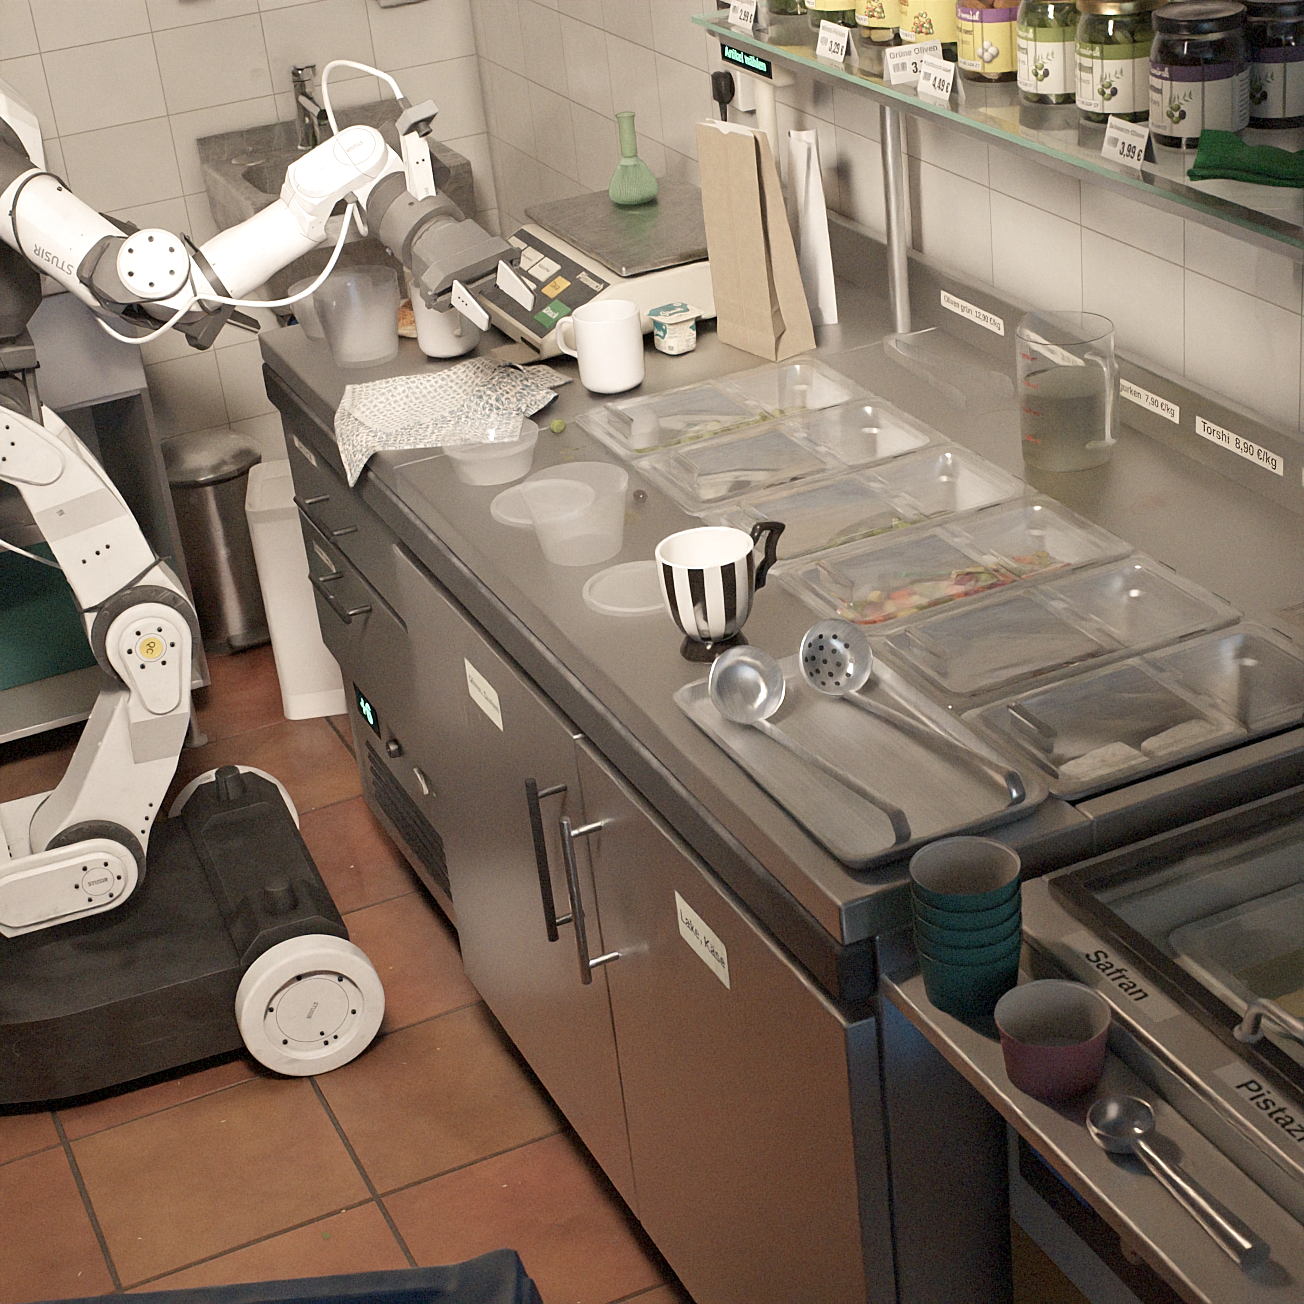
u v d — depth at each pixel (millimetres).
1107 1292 1911
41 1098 3212
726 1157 2340
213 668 4432
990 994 1829
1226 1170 1652
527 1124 3127
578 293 3092
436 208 2596
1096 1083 1749
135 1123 3213
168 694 3167
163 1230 3009
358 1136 3140
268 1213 3018
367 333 3260
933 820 1985
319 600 3467
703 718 2183
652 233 3161
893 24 2526
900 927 1923
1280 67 2089
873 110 3109
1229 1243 1564
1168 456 2613
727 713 2160
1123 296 2684
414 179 2585
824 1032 1990
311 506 3340
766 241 2960
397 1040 3324
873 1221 2043
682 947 2285
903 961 1937
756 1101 2206
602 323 2898
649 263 3058
